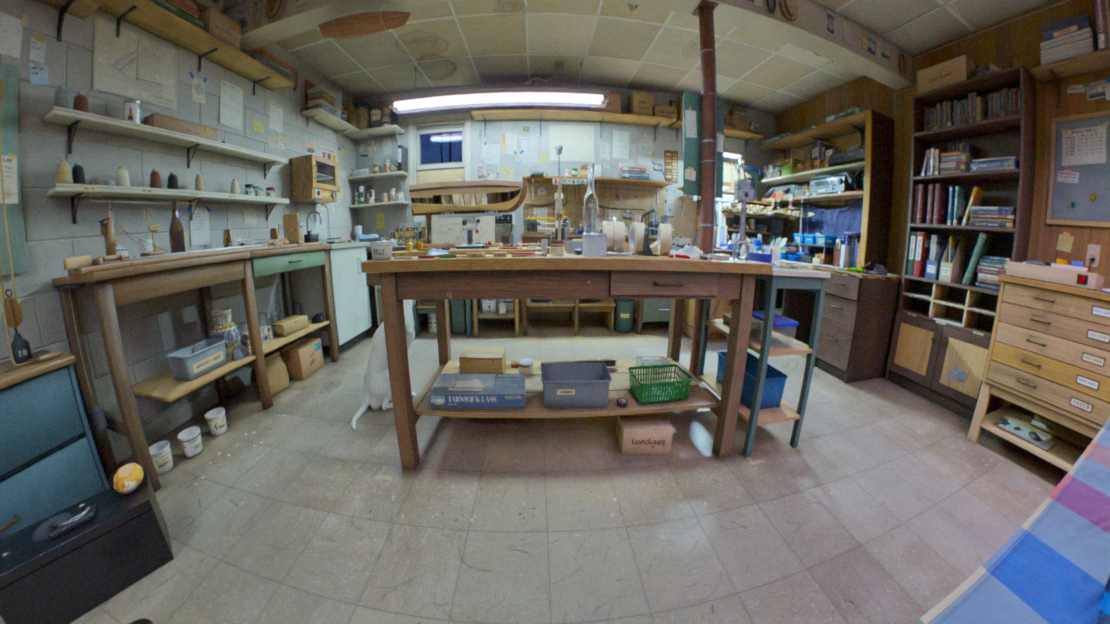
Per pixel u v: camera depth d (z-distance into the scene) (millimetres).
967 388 1144
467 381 1436
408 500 1109
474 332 3269
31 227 489
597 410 1341
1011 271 791
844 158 2135
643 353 2674
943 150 1379
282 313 2266
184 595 539
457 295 1165
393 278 1134
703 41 1591
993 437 929
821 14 1475
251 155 1719
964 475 809
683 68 2735
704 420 1632
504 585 817
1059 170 622
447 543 945
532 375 1693
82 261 603
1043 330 617
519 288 1166
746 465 1244
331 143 2864
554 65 2904
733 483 1153
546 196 3496
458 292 1163
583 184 3273
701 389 1483
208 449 1145
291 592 676
